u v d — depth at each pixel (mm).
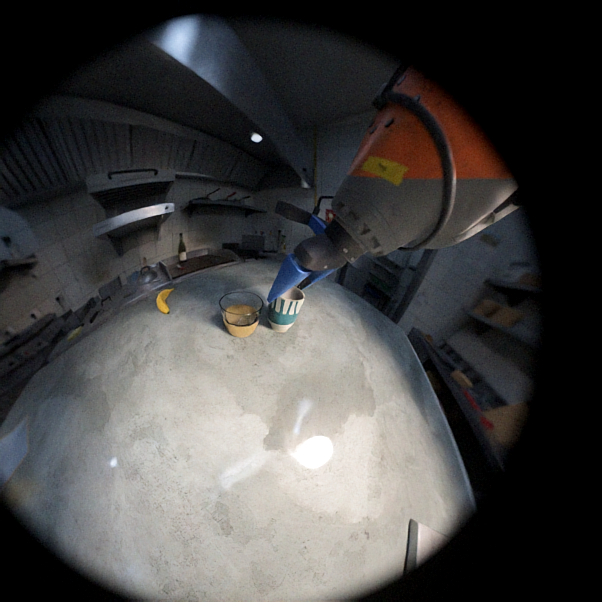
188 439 100
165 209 455
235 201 960
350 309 405
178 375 198
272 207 1184
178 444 87
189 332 290
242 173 713
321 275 203
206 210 993
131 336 255
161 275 758
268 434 119
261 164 596
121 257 616
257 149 341
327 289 543
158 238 785
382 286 1383
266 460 78
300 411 146
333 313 372
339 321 336
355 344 250
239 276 578
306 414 138
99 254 392
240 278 558
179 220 873
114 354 189
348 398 136
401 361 136
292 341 276
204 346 260
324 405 143
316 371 208
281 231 1303
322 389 172
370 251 63
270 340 279
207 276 581
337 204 57
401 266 824
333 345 258
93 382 96
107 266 523
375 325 316
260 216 1404
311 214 111
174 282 662
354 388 149
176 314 344
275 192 982
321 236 101
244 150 367
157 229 725
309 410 143
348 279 2116
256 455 87
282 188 875
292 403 161
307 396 167
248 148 334
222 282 520
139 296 518
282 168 615
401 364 128
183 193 665
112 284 569
